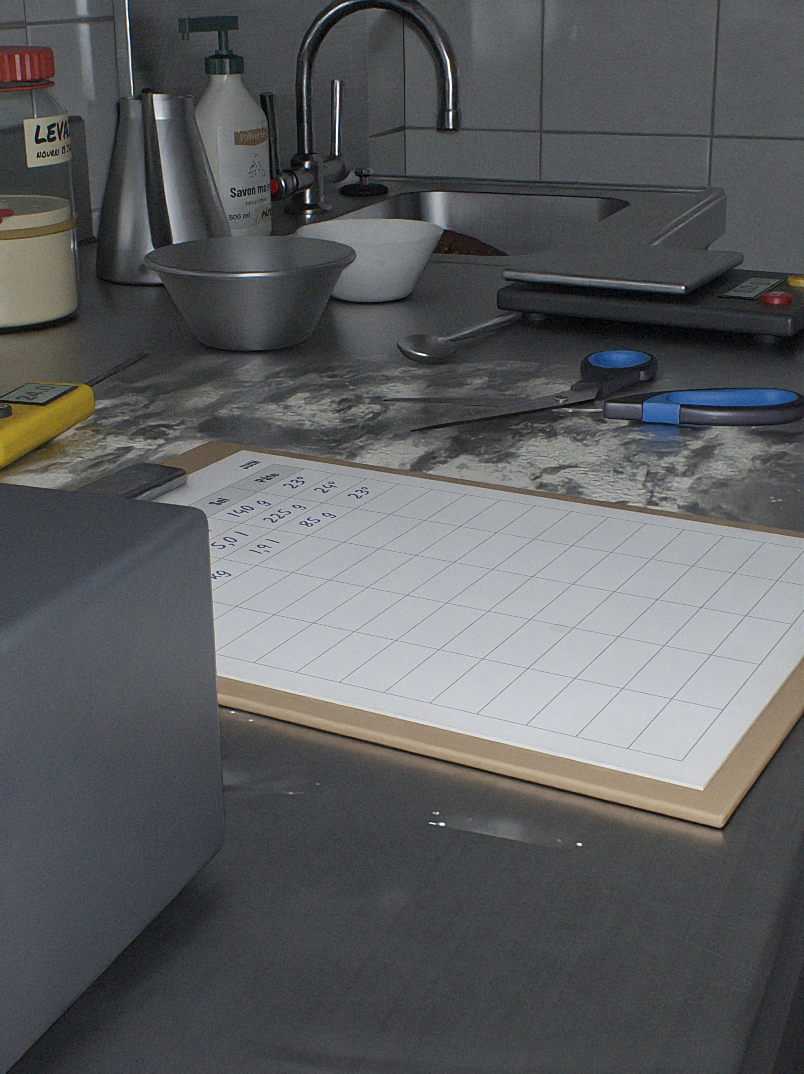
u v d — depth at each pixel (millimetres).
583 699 487
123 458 743
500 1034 345
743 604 556
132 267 1130
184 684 373
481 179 1752
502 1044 342
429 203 1718
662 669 506
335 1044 342
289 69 1598
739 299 968
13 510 373
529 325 999
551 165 1908
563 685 496
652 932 380
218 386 867
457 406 822
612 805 437
